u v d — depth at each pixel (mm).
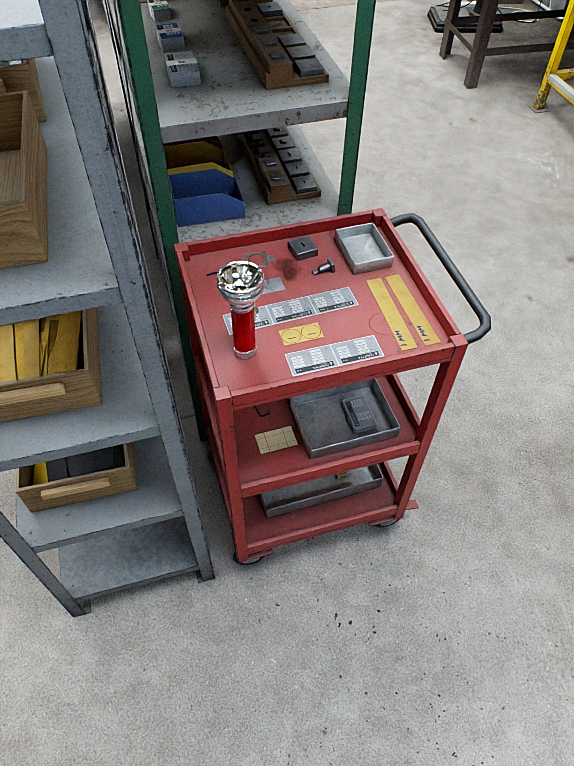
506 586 1704
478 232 2681
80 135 630
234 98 1201
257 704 1513
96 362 1120
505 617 1650
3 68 979
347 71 3616
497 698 1526
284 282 1249
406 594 1688
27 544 1261
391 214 2754
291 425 1437
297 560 1746
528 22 4085
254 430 1427
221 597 1678
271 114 1174
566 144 3140
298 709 1507
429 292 1194
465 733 1477
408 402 1445
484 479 1915
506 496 1878
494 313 2370
